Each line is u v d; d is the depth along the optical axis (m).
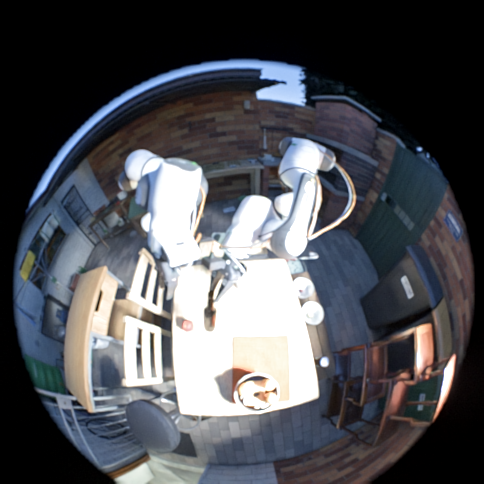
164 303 1.626
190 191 0.191
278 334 0.726
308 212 0.309
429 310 0.493
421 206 0.454
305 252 0.913
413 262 0.570
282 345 0.695
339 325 1.391
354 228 1.926
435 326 0.316
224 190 2.391
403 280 0.736
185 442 0.853
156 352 0.785
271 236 0.342
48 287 0.907
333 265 1.752
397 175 0.587
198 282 0.891
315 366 0.845
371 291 1.244
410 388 0.417
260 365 0.657
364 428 0.662
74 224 1.545
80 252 2.035
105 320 0.677
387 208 1.061
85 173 0.773
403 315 0.752
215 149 1.583
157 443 0.356
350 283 1.616
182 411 0.544
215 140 1.421
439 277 0.437
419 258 0.525
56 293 1.187
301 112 0.851
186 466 0.635
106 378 1.129
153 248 0.245
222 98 0.646
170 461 0.645
